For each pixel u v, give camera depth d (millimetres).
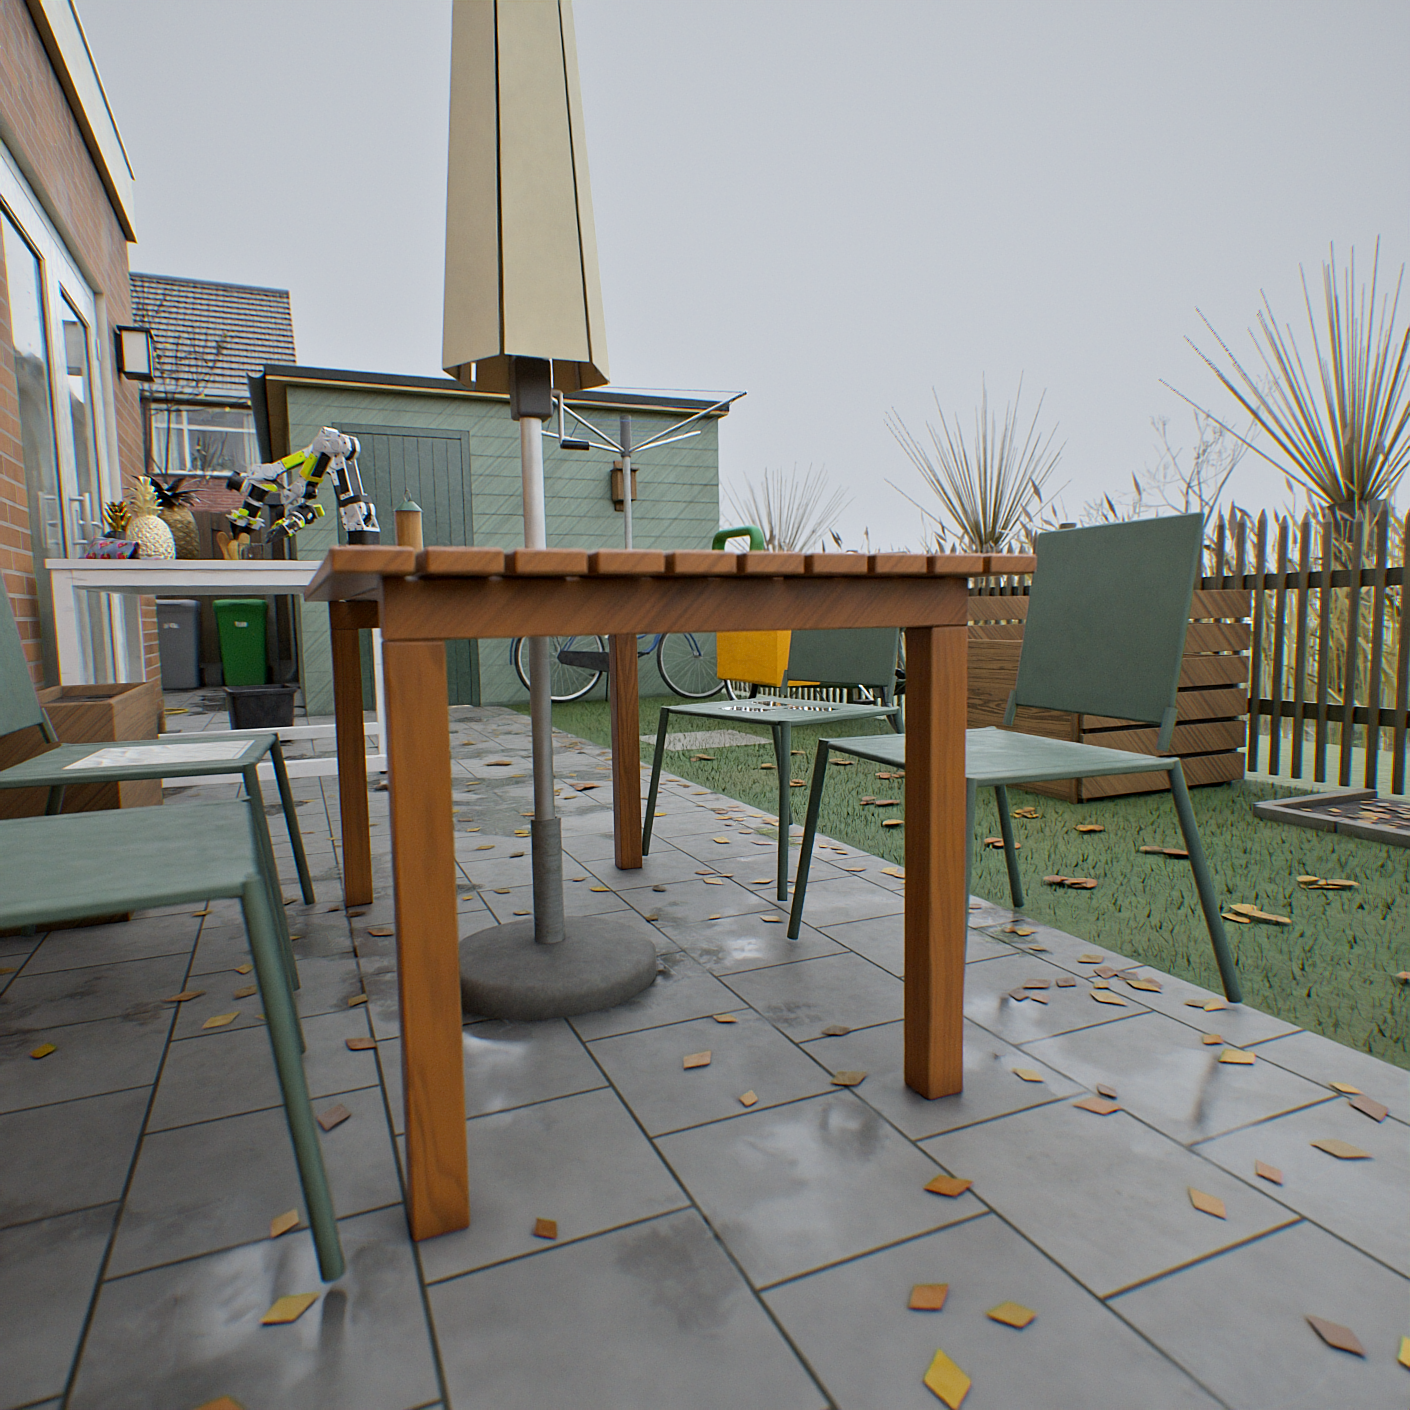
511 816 3165
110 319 4385
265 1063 1437
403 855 979
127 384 4764
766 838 2795
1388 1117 1239
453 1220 1033
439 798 989
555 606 1021
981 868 2435
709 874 2422
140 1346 886
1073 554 1827
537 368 1634
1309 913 2047
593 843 2771
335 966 1830
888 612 1196
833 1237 1016
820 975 1739
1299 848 2587
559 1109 1286
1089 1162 1145
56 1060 1464
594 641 7350
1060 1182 1106
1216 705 3418
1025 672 1921
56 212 3429
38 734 2035
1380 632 3157
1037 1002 1607
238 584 2865
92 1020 1607
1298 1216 1042
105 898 870
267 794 3648
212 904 2247
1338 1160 1145
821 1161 1154
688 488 7562
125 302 4888
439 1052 1011
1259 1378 828
